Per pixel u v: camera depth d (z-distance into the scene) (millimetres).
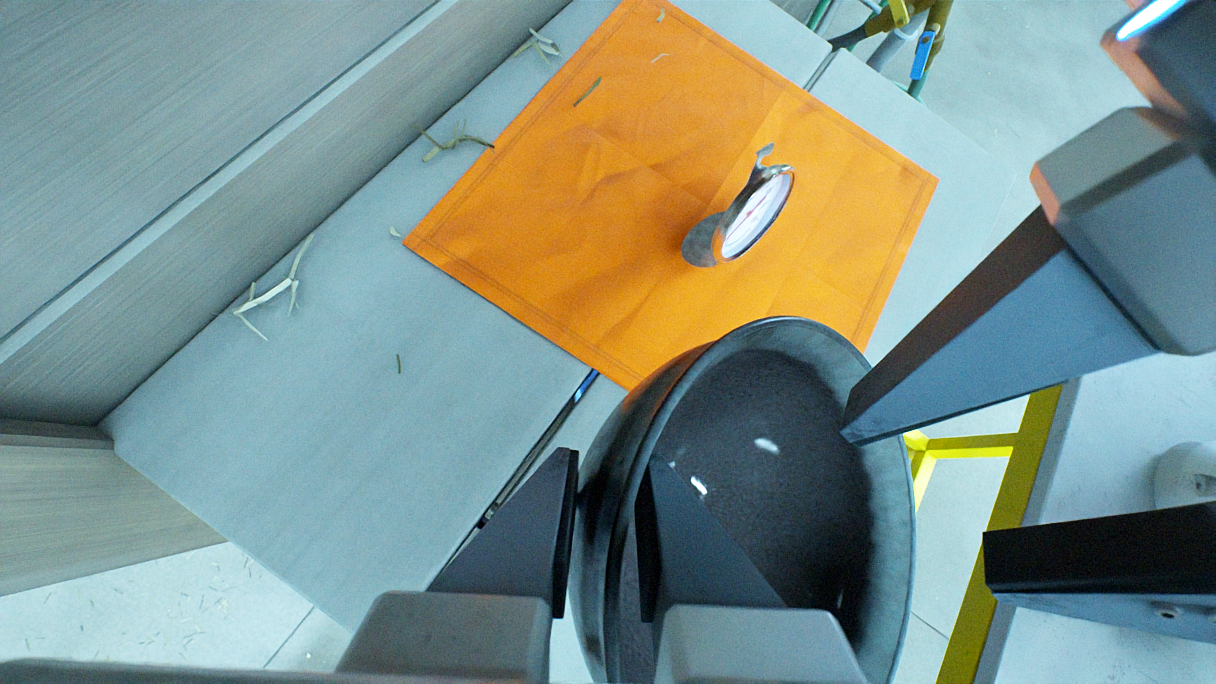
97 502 215
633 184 284
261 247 228
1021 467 450
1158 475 433
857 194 313
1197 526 67
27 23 118
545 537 71
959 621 412
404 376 234
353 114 225
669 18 325
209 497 206
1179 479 417
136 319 195
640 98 302
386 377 232
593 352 252
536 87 292
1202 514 67
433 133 272
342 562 208
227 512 206
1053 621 379
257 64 173
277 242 234
